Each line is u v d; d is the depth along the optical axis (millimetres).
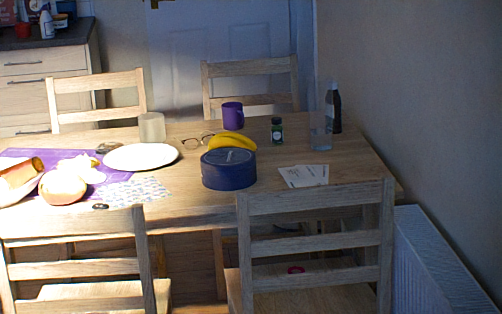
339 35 3450
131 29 4955
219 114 4993
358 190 2178
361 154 2804
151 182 2724
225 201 2525
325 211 2585
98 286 2705
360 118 3188
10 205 2649
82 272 2228
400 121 2615
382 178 2172
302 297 2529
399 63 2567
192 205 2519
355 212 2587
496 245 1904
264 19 4820
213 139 2850
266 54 4892
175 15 4788
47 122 4530
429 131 2323
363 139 2943
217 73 3559
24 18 4920
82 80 3536
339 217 2592
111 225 2157
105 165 2914
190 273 3664
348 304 2470
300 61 4937
